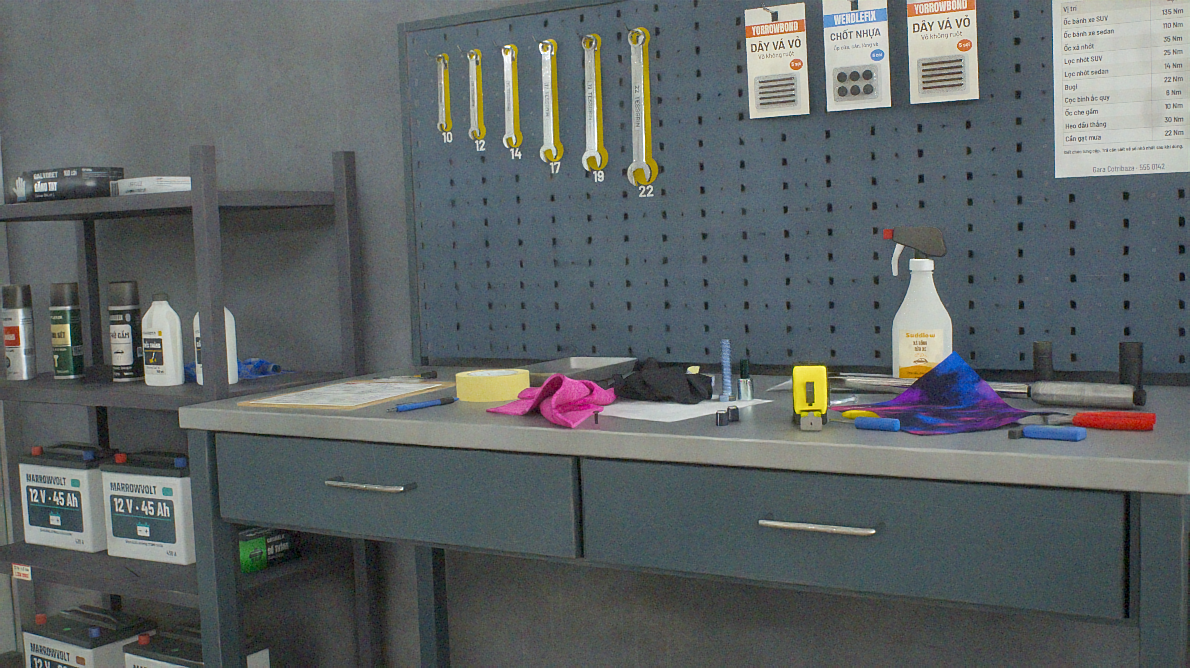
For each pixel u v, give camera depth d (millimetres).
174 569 2636
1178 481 1317
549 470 1734
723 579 1634
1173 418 1588
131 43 3040
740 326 2224
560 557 1759
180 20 2948
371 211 2704
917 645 2175
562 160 2379
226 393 2376
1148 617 1352
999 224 1983
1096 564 1379
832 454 1511
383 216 2688
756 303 2205
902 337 1895
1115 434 1492
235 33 2861
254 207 2586
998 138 1972
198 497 2089
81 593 3323
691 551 1633
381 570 2779
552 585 2551
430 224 2549
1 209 2647
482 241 2488
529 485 1753
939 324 1878
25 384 2723
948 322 1884
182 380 2612
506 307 2473
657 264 2297
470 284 2512
